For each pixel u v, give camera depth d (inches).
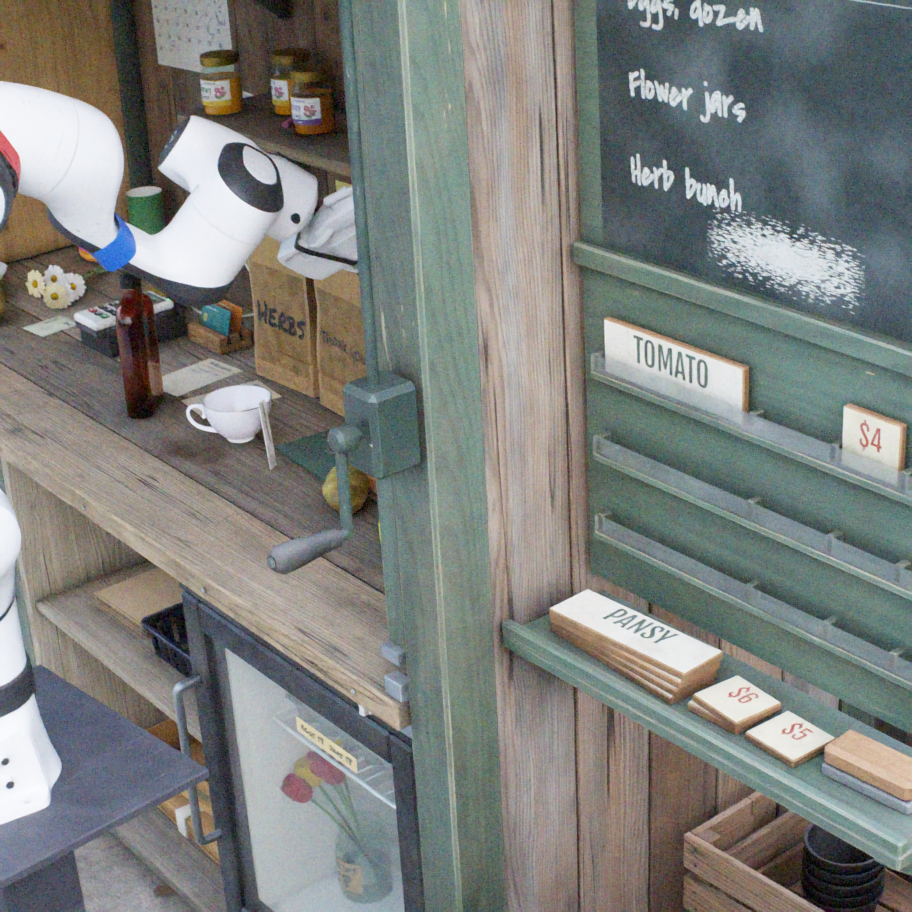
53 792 76.99
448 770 76.29
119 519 94.86
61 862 79.74
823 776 64.59
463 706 75.46
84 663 122.70
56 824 74.82
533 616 76.91
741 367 65.72
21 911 78.79
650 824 86.62
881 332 60.27
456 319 68.89
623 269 69.21
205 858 115.38
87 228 74.62
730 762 65.83
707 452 69.23
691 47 63.31
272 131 113.20
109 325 115.95
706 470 69.58
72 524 118.85
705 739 66.49
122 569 122.26
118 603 115.74
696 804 88.33
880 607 64.16
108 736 80.86
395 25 63.56
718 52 62.33
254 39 123.32
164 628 112.02
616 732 82.72
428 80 64.69
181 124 80.76
